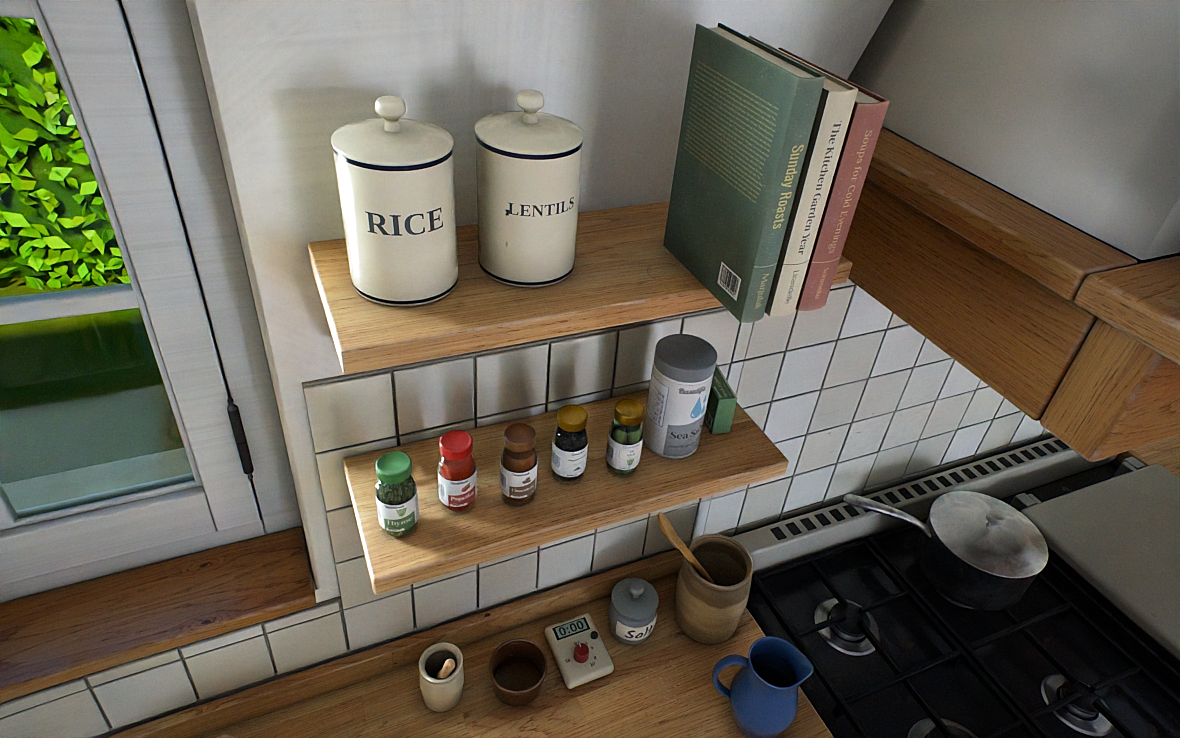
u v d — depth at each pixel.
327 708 1.174
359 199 0.647
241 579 1.067
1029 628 1.453
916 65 0.891
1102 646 1.437
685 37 0.845
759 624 1.405
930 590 1.502
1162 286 0.642
